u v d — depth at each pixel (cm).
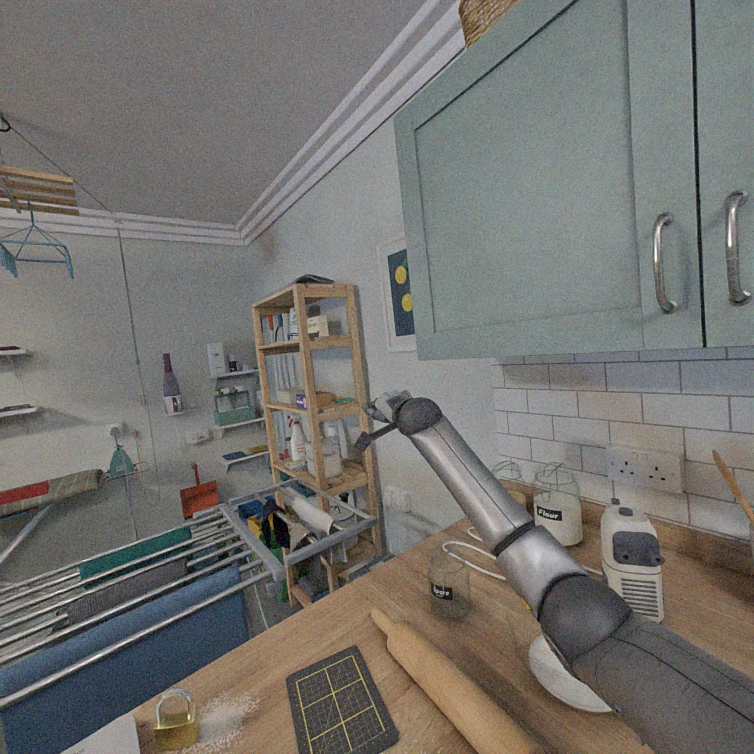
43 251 216.5
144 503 244.5
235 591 83.6
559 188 65.3
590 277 63.0
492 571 83.6
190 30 112.5
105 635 74.0
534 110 67.1
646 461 84.0
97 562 100.3
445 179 85.4
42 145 159.9
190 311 263.7
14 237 209.5
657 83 52.4
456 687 51.4
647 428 86.4
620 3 55.5
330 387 207.8
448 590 69.8
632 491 90.6
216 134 163.7
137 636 72.3
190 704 53.2
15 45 112.5
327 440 179.5
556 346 68.5
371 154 154.6
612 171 58.5
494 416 121.1
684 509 82.7
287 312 211.9
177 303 258.6
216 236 270.7
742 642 60.2
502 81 71.4
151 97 137.8
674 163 51.9
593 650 33.6
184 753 52.3
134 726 55.2
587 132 60.7
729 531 77.2
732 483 64.5
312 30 116.6
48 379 216.7
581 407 98.1
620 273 59.3
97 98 136.0
